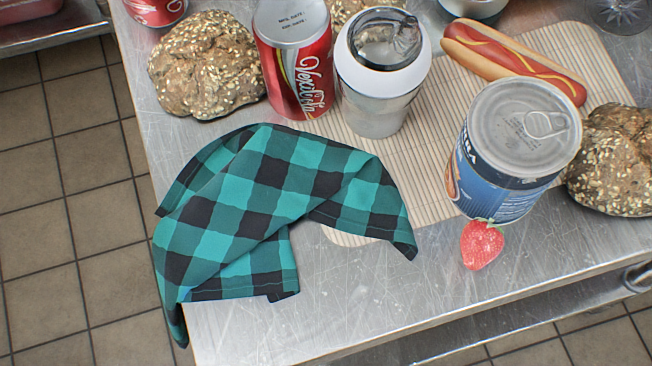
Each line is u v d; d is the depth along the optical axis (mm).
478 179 542
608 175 596
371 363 1173
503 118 527
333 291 591
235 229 600
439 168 630
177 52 635
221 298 587
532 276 596
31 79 1669
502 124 525
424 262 600
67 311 1455
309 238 609
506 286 592
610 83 664
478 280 594
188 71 634
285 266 591
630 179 591
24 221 1531
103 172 1576
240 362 568
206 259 587
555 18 697
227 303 587
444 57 676
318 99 615
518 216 599
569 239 609
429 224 613
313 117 635
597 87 663
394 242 604
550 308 1210
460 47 645
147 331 1438
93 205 1545
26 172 1576
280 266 591
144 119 654
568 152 515
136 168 1580
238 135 632
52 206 1545
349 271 597
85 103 1644
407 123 648
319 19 554
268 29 553
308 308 585
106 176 1572
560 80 629
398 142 641
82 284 1477
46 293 1470
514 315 1205
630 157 593
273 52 552
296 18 560
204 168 630
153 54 652
